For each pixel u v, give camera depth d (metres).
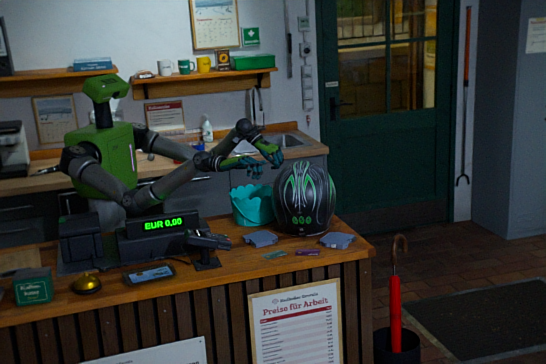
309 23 4.356
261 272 2.225
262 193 2.752
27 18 3.879
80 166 2.537
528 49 4.372
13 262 2.408
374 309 3.869
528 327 3.594
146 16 4.063
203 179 3.832
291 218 2.433
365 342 2.445
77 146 2.626
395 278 2.688
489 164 4.824
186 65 4.037
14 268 2.354
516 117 4.491
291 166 2.497
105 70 3.788
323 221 2.462
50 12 3.905
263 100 4.425
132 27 4.056
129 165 2.859
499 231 4.830
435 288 4.087
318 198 2.413
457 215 5.146
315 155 4.004
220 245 2.241
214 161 2.292
